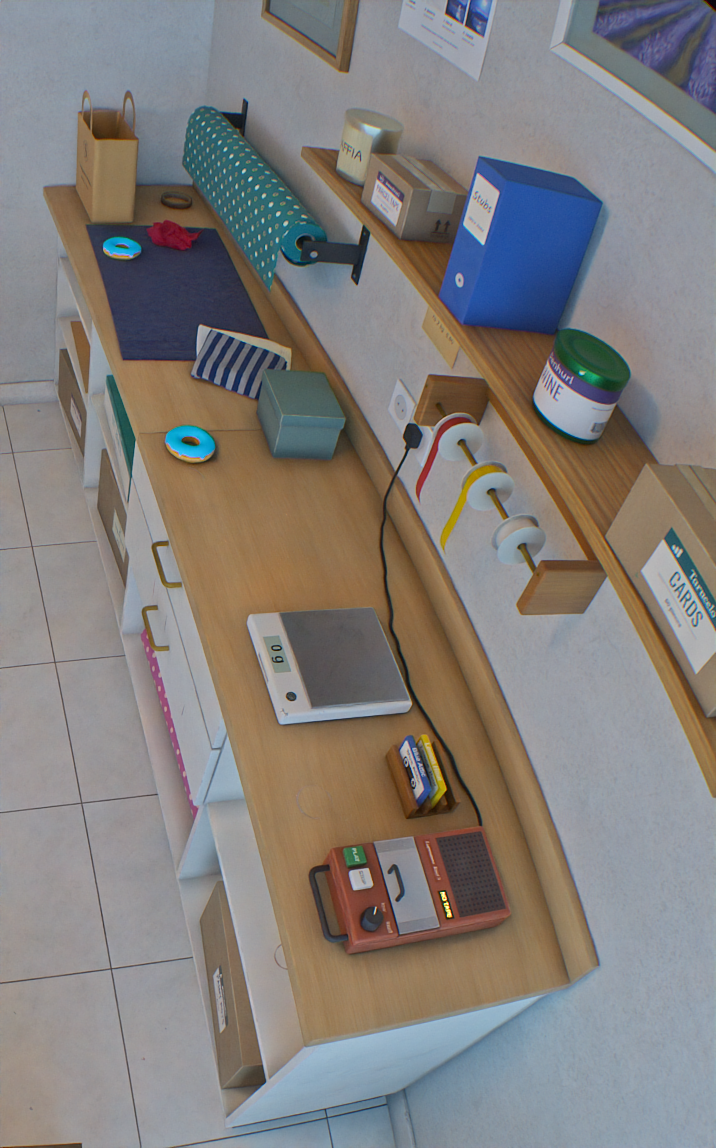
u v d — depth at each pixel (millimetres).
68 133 2275
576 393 898
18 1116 2132
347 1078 1711
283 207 1623
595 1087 1267
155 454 1826
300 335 1983
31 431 3153
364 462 1816
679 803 1039
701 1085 997
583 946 1271
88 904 2365
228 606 1643
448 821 1446
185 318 2058
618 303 933
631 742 1136
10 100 2158
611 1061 1224
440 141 1199
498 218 901
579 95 817
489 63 970
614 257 904
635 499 809
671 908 1071
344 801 1465
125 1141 2099
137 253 2174
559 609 1189
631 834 1158
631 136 761
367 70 1322
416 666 1585
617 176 826
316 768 1493
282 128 1775
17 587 2823
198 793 1913
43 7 1879
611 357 881
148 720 2476
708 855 984
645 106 688
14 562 2869
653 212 790
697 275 761
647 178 771
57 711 2621
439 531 1605
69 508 2974
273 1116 1987
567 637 1261
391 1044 1487
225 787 1895
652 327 883
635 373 949
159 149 2337
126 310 2071
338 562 1694
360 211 1226
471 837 1370
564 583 1136
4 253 2656
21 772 2536
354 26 1284
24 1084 2166
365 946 1322
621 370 871
